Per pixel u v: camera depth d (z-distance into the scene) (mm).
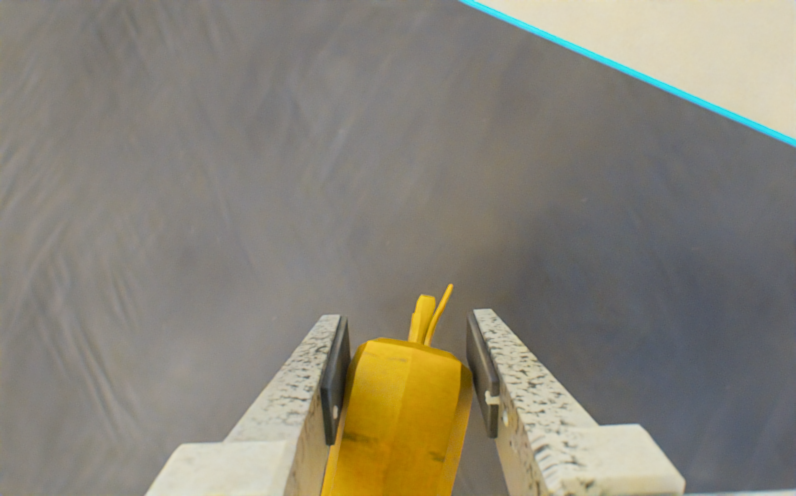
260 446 62
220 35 348
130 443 347
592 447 60
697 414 300
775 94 1100
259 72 343
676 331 303
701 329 302
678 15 1132
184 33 352
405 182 328
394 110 330
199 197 346
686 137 306
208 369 342
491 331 103
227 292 341
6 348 362
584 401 309
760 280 298
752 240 300
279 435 69
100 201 356
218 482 56
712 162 304
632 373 306
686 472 300
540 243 315
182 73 351
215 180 345
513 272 317
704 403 300
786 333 296
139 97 354
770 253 298
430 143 327
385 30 333
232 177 344
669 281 305
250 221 341
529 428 68
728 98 1113
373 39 334
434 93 327
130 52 356
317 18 339
